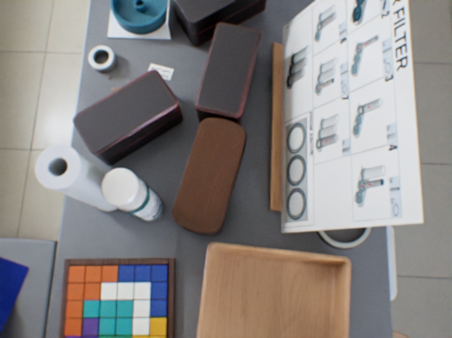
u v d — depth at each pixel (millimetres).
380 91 606
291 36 839
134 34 894
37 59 1883
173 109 765
